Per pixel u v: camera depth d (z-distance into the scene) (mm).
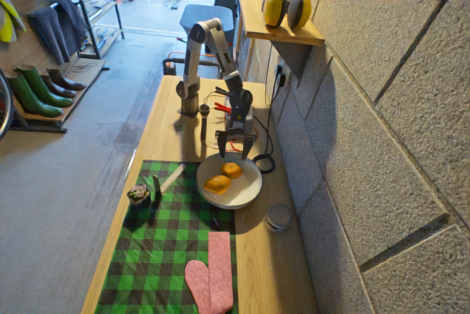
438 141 307
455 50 291
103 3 3053
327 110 602
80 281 1343
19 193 1669
